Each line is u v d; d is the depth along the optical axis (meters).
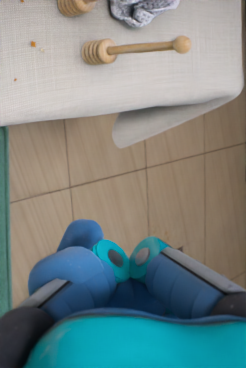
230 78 0.492
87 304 0.108
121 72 0.389
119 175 1.404
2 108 0.322
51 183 1.242
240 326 0.082
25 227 1.211
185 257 0.118
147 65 0.408
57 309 0.099
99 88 0.376
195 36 0.445
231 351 0.076
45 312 0.098
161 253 0.125
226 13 0.471
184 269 0.113
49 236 1.268
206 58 0.461
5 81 0.320
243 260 1.983
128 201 1.448
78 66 0.360
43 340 0.082
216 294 0.098
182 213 1.638
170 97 0.437
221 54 0.476
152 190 1.512
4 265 0.653
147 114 0.604
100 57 0.343
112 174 1.385
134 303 0.131
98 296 0.114
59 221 1.282
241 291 0.097
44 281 0.110
